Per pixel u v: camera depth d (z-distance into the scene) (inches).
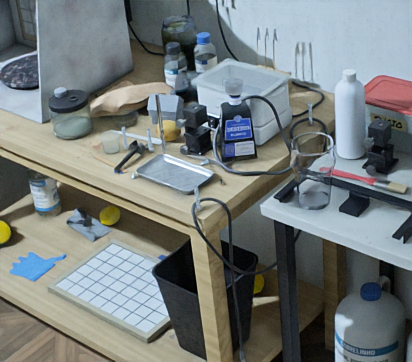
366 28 84.83
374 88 81.28
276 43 93.00
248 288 93.26
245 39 95.48
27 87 96.94
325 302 101.74
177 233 115.18
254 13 92.92
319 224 72.66
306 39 90.20
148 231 116.12
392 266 95.49
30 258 113.57
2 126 91.26
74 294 105.94
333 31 87.54
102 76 95.22
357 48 86.67
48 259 113.11
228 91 78.31
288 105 84.31
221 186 78.49
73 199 123.80
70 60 91.09
